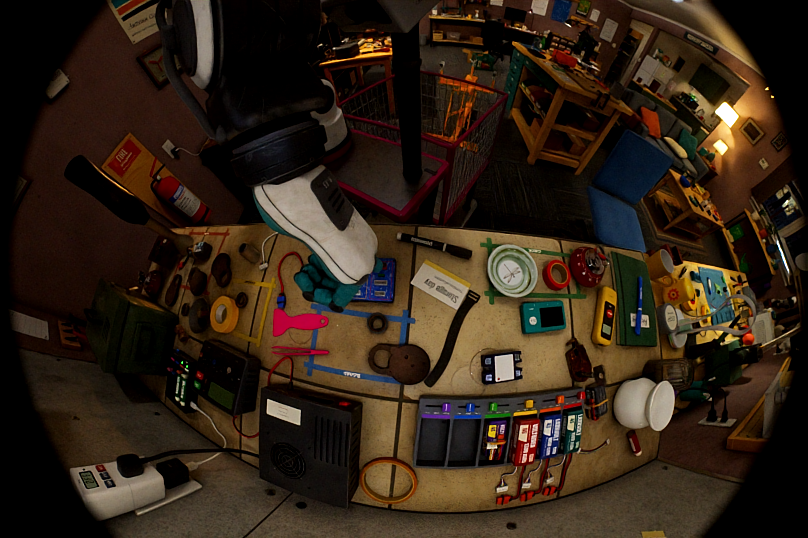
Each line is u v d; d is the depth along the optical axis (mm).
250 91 66
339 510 190
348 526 159
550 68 989
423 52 3295
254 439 256
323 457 205
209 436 246
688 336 351
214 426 256
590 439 223
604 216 898
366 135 593
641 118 1386
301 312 352
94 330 164
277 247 407
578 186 1573
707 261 1139
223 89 57
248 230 433
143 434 138
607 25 1858
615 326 300
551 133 1434
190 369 276
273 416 226
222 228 446
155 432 164
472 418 250
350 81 2335
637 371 255
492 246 381
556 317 308
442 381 299
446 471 237
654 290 450
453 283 358
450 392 292
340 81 2074
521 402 251
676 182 1076
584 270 314
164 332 300
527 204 1496
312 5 55
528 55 1185
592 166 1696
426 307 346
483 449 231
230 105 62
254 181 98
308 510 173
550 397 248
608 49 2399
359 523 169
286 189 108
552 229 1402
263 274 386
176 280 395
